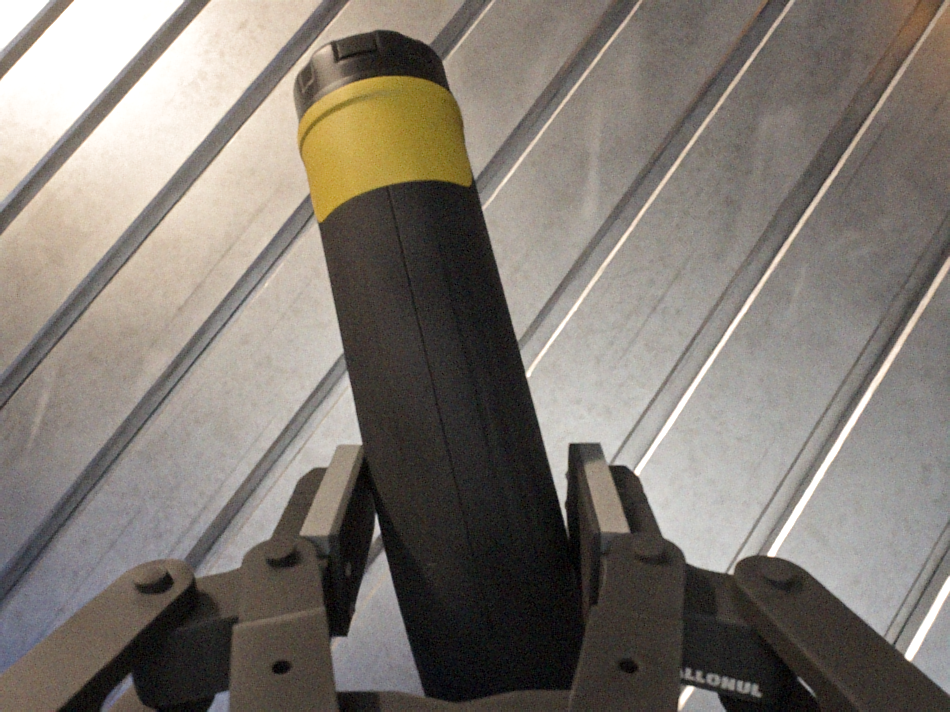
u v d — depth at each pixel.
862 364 0.278
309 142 0.162
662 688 0.082
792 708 0.109
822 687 0.091
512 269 0.283
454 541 0.133
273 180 0.299
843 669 0.091
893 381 0.264
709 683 0.111
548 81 0.302
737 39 0.303
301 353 0.280
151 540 0.265
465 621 0.134
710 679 0.111
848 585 0.248
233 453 0.271
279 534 0.129
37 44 0.322
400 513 0.138
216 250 0.292
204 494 0.268
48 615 0.261
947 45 0.296
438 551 0.134
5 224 0.310
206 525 0.265
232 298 0.290
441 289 0.144
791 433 0.261
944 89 0.291
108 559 0.265
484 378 0.141
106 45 0.320
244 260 0.291
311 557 0.115
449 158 0.157
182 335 0.284
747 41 0.315
